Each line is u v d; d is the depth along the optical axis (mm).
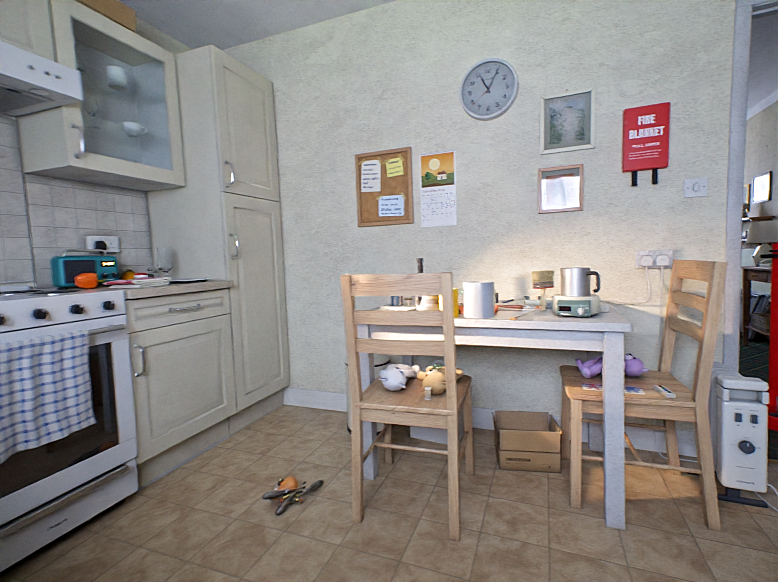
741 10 1762
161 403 1869
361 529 1512
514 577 1270
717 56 1813
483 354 2296
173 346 1932
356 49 2432
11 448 1291
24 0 1640
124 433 1684
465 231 2277
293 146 2648
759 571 1280
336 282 2612
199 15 2404
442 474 1862
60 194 2013
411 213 2362
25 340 1324
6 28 1580
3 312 1327
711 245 1871
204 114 2231
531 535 1451
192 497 1765
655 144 1884
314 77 2551
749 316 3988
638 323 2002
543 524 1506
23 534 1383
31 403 1328
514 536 1448
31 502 1393
